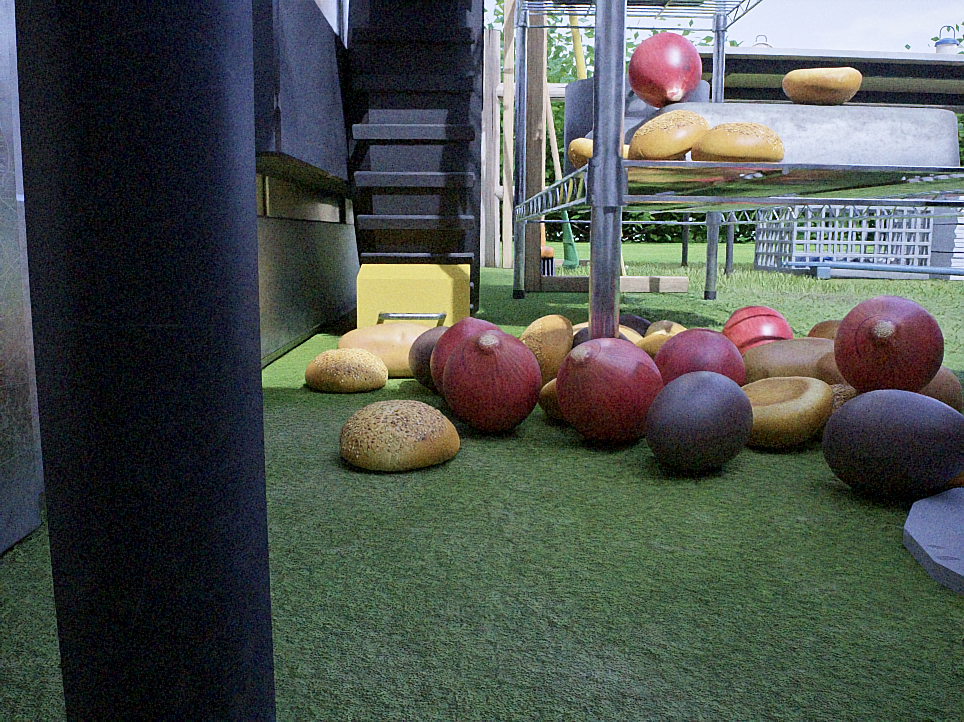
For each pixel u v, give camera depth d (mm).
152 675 87
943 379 585
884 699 253
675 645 289
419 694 257
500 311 1552
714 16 1780
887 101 3351
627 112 1504
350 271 1484
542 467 513
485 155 3589
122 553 84
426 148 956
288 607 317
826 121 768
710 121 767
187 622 88
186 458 85
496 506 439
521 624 305
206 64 82
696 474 499
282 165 721
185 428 85
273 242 898
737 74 3068
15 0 79
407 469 502
